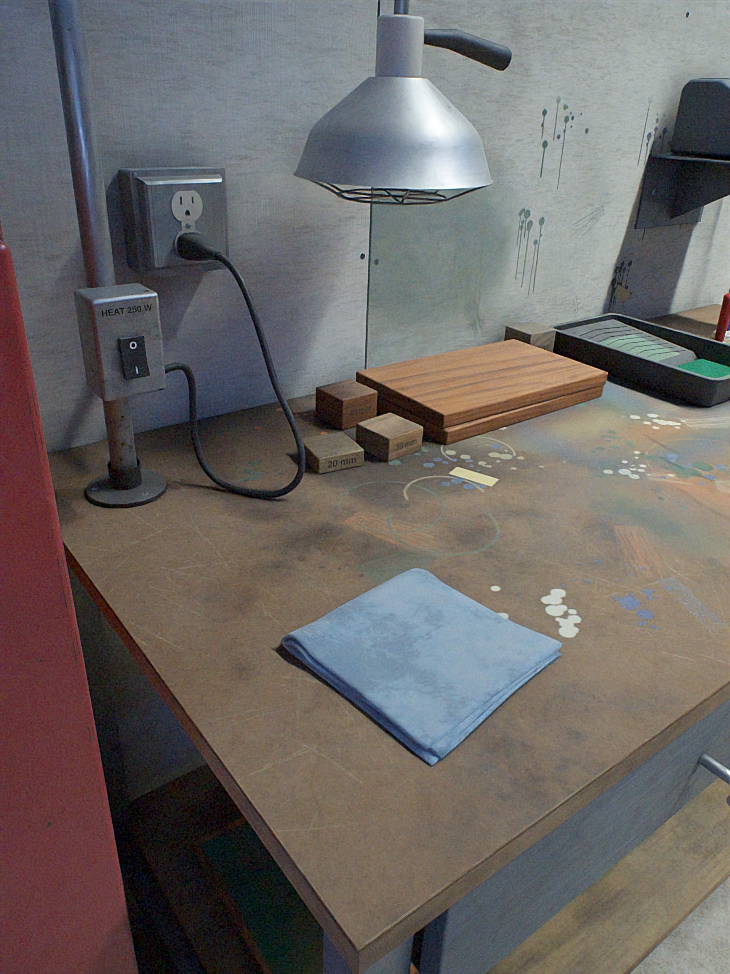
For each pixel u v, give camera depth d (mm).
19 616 359
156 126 783
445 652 558
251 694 521
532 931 517
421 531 722
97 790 432
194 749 1177
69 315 805
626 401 1049
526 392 960
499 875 445
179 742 1152
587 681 544
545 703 523
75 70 591
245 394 976
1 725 377
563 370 1041
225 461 842
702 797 1137
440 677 534
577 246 1251
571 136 1144
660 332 1235
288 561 669
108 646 1003
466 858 415
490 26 980
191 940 922
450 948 444
